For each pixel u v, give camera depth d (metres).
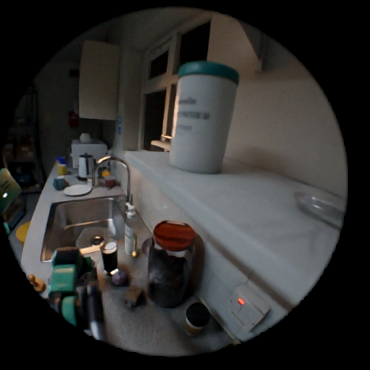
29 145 2.540
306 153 0.235
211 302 0.458
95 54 1.052
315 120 0.215
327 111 0.195
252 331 0.322
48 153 2.909
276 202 0.143
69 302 0.147
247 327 0.298
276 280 0.073
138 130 1.259
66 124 2.913
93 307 0.130
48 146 2.867
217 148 0.201
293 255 0.075
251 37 0.236
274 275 0.074
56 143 2.931
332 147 0.198
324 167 0.213
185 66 0.178
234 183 0.184
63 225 0.964
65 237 0.897
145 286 0.524
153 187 0.762
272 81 0.266
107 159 0.780
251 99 0.309
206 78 0.169
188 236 0.429
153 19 0.644
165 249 0.389
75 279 0.196
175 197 0.153
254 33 0.235
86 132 3.172
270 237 0.089
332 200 0.168
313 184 0.230
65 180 1.211
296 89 0.232
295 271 0.065
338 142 0.188
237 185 0.178
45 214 0.816
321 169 0.217
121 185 1.343
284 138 0.264
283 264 0.070
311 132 0.224
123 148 1.247
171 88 0.805
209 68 0.164
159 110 0.987
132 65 1.053
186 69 0.177
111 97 1.239
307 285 0.058
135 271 0.579
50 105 2.635
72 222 1.011
